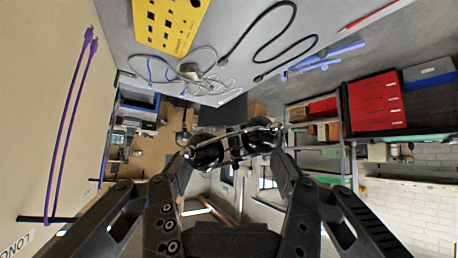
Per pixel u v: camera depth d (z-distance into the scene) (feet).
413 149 4.406
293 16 0.713
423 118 4.256
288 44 0.934
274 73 1.294
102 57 0.964
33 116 0.448
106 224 0.172
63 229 8.336
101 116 1.167
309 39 0.872
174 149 8.942
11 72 0.332
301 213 0.166
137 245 8.124
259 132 0.267
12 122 0.363
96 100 1.007
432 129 3.046
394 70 3.949
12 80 0.340
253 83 1.513
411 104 4.581
